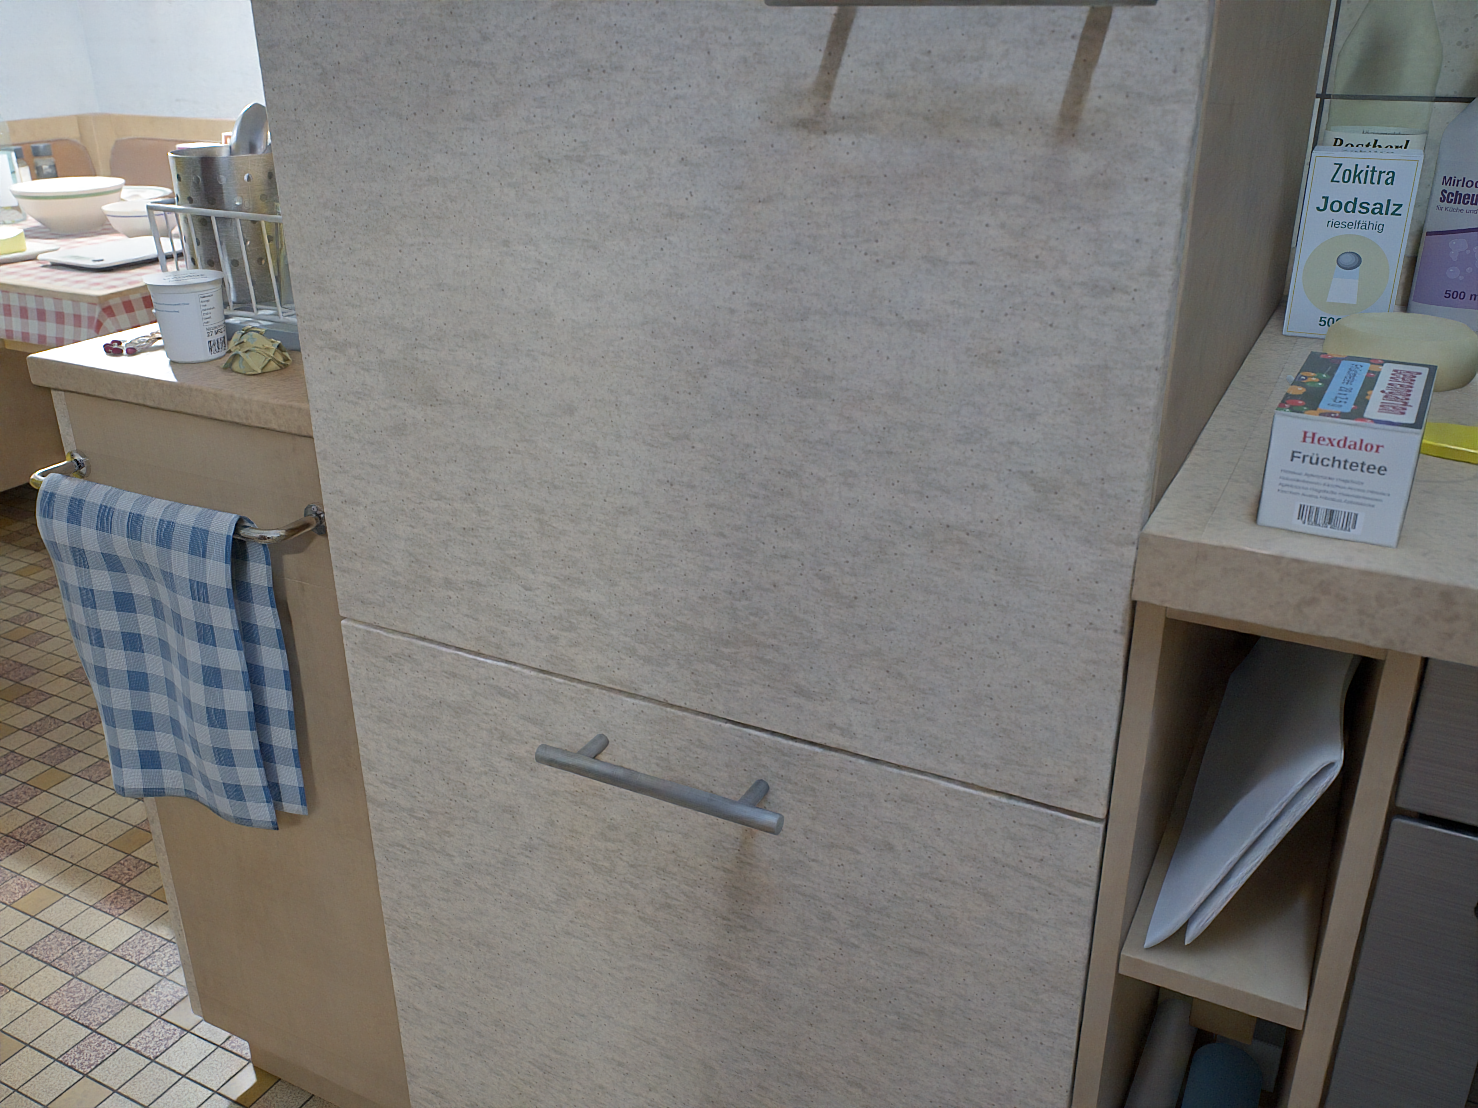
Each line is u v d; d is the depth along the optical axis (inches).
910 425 28.35
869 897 33.77
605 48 28.52
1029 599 28.51
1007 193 25.55
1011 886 31.53
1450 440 29.86
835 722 32.23
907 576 29.75
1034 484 27.49
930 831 32.08
